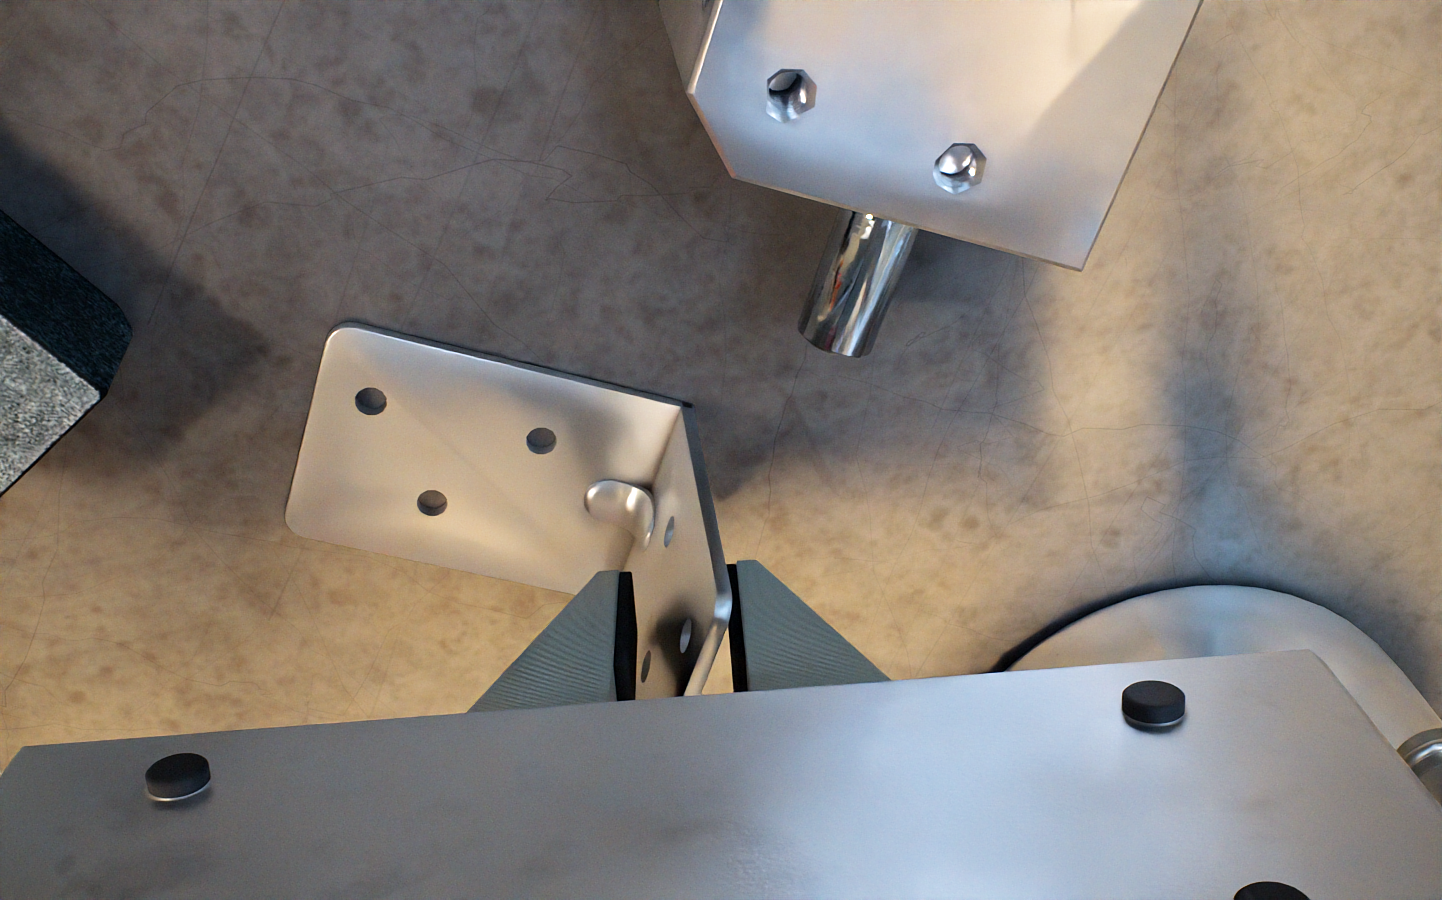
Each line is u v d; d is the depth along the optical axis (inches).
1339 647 11.63
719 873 5.71
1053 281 10.94
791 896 5.56
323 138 9.97
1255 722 6.40
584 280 10.59
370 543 11.25
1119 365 11.30
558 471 11.13
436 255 10.40
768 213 10.50
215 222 10.15
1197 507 11.94
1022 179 8.68
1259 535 12.12
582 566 11.52
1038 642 12.39
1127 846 5.69
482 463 11.04
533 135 10.09
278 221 10.19
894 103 8.41
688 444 10.56
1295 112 10.53
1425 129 10.68
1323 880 5.43
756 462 11.38
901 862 5.70
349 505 11.09
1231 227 10.88
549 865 5.83
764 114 8.37
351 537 11.21
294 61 9.73
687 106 10.10
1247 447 11.73
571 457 11.09
